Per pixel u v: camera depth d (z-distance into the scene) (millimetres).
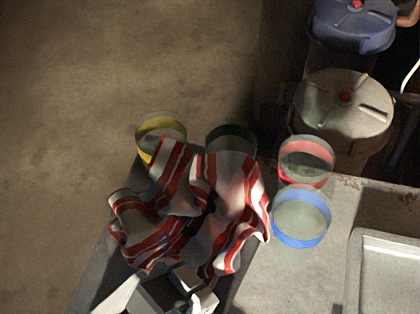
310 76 875
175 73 2021
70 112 1882
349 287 548
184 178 598
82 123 1846
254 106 1823
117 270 598
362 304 562
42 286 1442
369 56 986
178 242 615
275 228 550
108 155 1749
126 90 1958
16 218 1587
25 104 1909
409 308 559
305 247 550
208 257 577
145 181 681
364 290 572
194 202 601
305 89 854
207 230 596
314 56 1065
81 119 1859
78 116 1869
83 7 2306
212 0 2343
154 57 2084
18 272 1470
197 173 566
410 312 557
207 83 1983
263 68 1589
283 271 596
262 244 619
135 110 1889
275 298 575
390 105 829
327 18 981
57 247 1521
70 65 2052
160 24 2227
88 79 1998
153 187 646
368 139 795
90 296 577
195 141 1789
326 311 565
